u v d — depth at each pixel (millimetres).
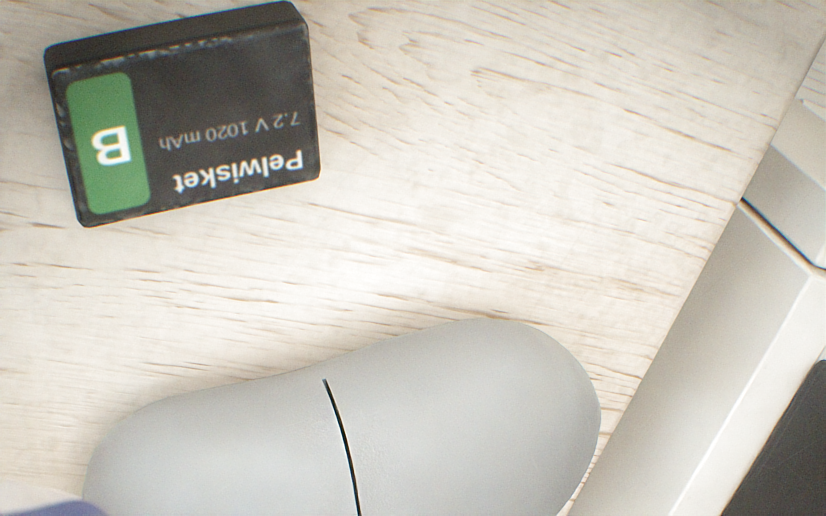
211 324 257
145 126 210
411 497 251
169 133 212
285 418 245
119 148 211
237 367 266
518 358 252
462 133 246
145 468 244
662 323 296
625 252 279
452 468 250
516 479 260
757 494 334
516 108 246
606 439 317
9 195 223
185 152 216
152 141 212
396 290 266
